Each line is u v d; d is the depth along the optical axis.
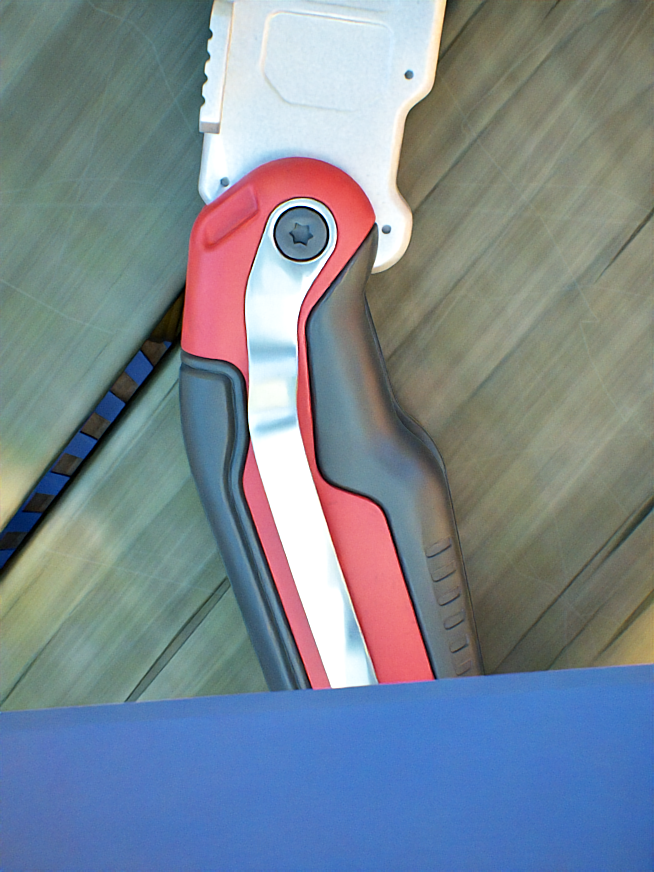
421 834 0.063
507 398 0.256
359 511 0.240
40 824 0.066
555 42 0.241
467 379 0.255
